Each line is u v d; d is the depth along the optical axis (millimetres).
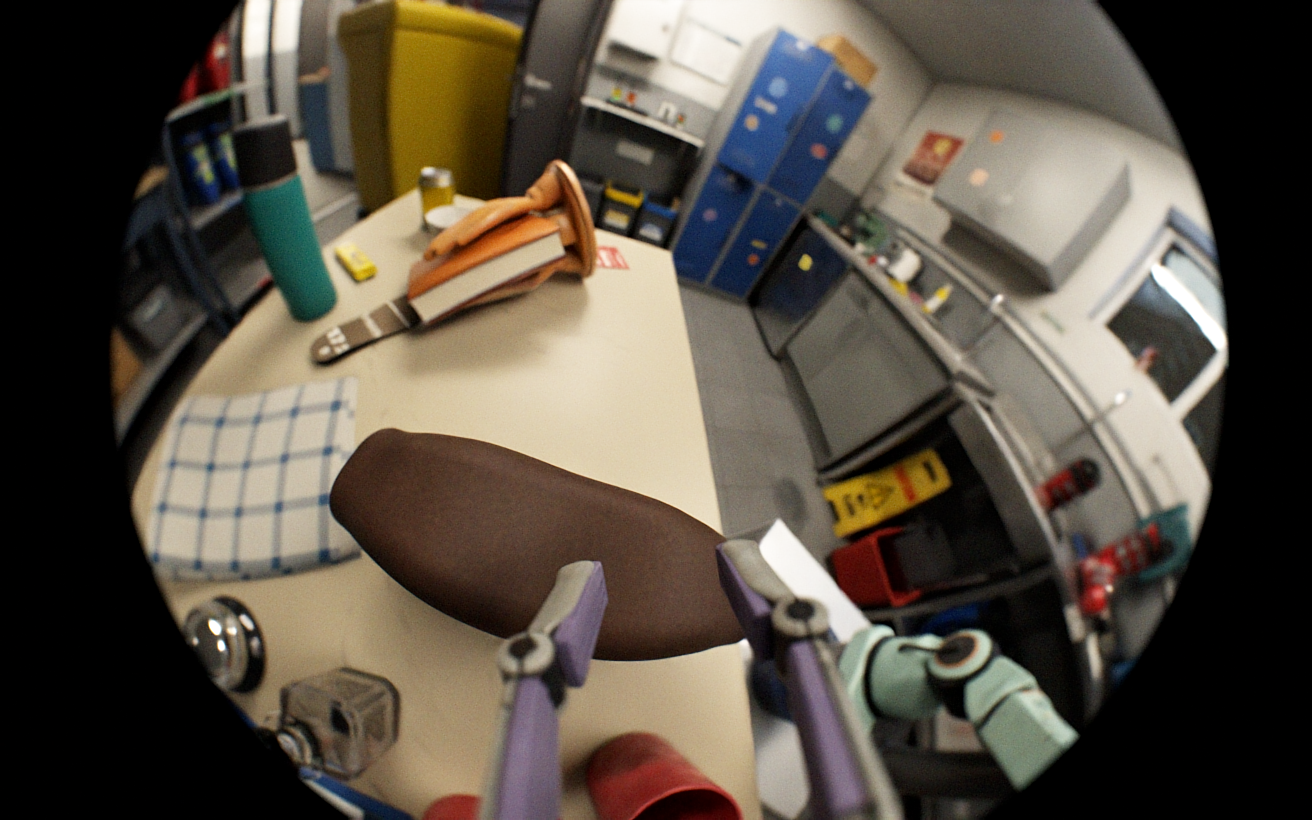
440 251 282
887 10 915
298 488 140
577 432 313
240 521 89
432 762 67
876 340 1229
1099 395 518
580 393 350
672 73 1452
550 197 376
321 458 166
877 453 1084
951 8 578
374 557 77
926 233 1468
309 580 109
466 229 294
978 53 729
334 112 1130
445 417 259
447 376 288
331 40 723
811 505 1244
